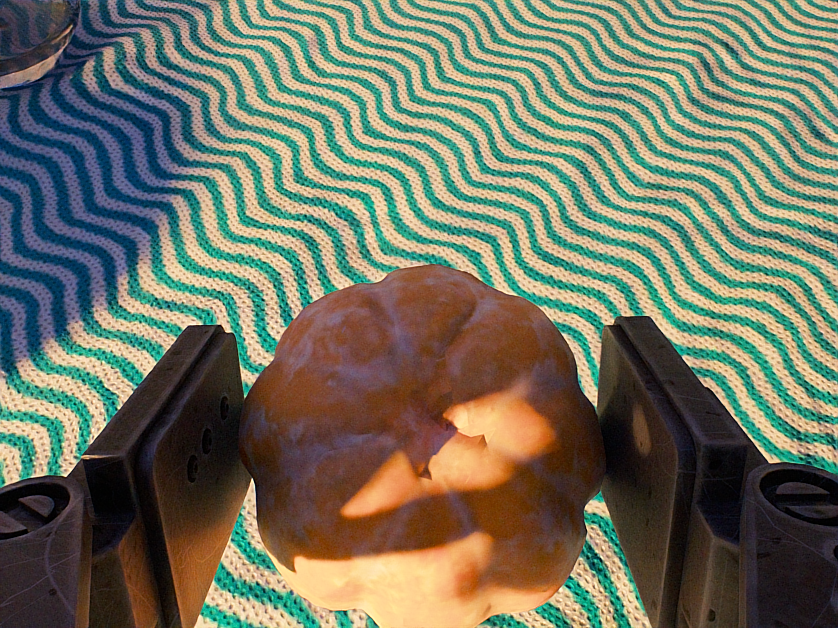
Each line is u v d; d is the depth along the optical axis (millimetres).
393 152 289
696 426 81
